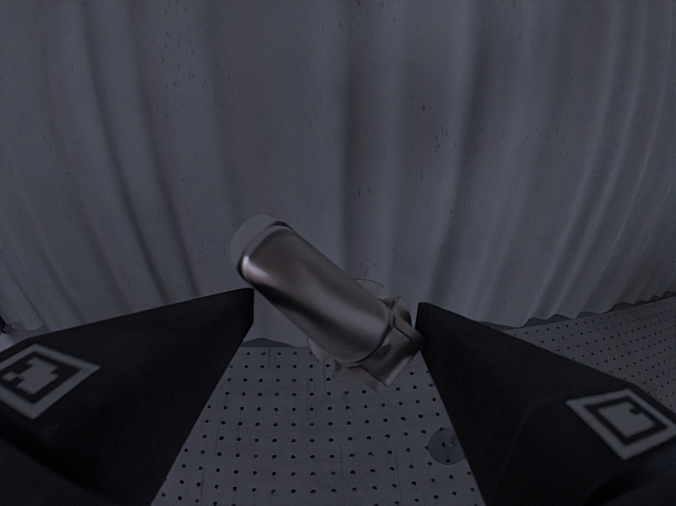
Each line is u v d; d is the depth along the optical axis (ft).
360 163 1.236
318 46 0.963
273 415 1.478
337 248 1.504
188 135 1.107
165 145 1.108
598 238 1.537
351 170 1.271
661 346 1.582
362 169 1.246
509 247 1.569
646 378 1.425
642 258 1.671
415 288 1.607
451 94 1.064
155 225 1.340
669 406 1.220
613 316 1.855
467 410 0.238
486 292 1.748
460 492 1.153
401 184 1.298
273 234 0.401
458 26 0.914
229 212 1.347
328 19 0.918
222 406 1.498
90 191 1.162
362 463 1.296
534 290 1.675
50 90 0.907
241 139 1.140
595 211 1.397
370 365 0.351
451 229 1.469
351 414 1.490
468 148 1.227
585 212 1.419
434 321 0.362
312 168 1.221
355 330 0.351
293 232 0.408
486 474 0.182
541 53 0.976
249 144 1.149
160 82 0.958
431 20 0.902
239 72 0.989
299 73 0.999
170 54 0.913
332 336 0.353
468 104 1.123
